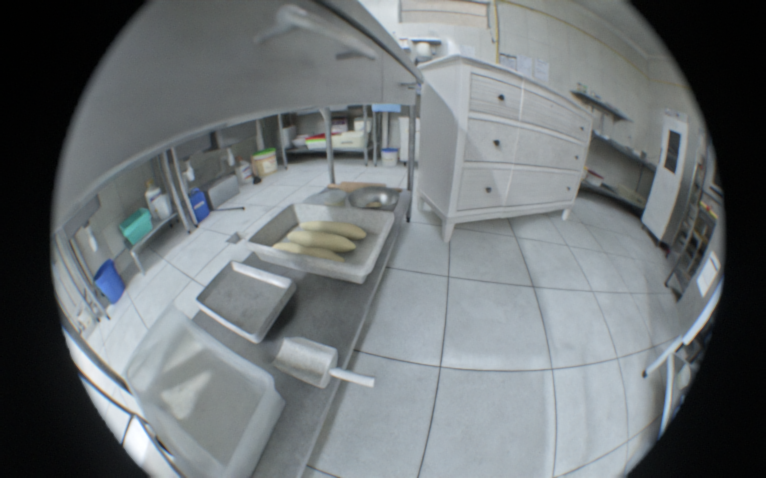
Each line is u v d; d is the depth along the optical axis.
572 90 1.603
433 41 1.800
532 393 0.481
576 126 0.955
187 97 0.060
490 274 0.987
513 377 0.550
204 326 0.459
